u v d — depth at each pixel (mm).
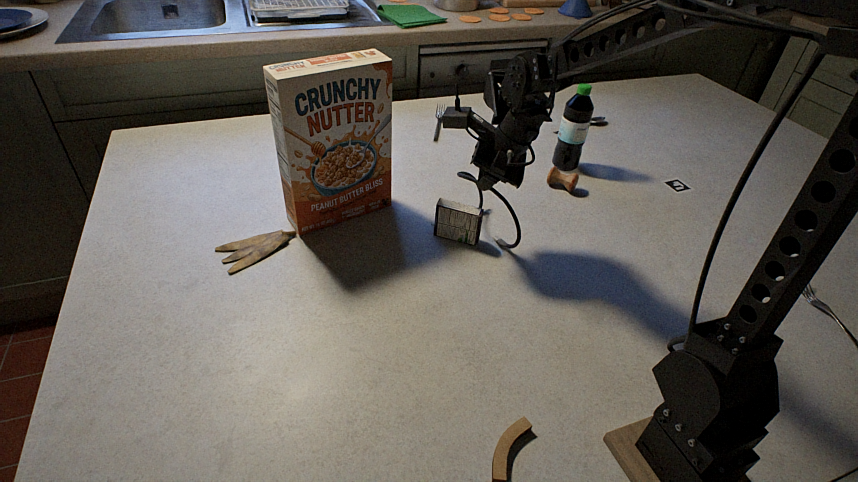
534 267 884
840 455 627
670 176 1167
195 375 670
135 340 710
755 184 1161
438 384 682
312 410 640
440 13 1532
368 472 581
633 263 908
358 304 791
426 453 603
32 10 1280
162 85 1278
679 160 1233
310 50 1307
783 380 717
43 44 1146
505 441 608
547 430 636
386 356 714
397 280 839
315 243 903
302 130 796
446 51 1492
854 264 942
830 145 358
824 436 648
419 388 675
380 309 785
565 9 1598
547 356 730
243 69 1323
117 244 870
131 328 727
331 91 786
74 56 1129
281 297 793
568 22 1535
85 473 559
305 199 877
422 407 652
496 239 928
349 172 899
